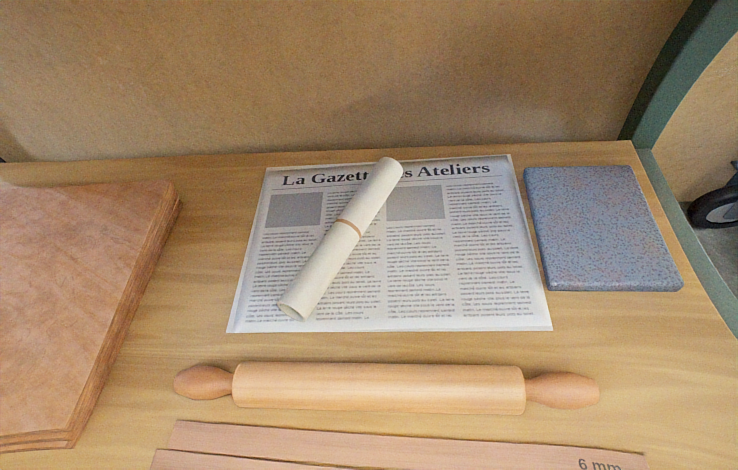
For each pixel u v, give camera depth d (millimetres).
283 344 530
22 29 684
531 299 525
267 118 779
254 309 563
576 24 601
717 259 776
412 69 679
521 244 574
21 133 858
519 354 488
